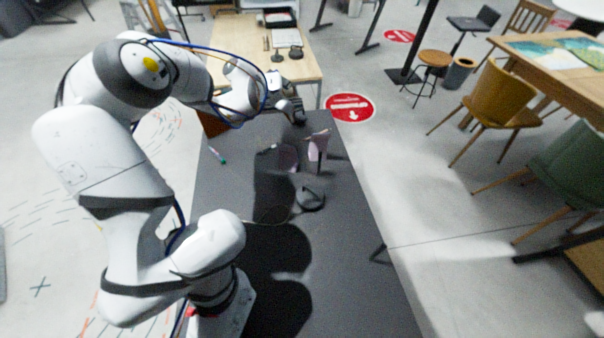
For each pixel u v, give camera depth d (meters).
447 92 2.680
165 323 1.247
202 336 0.554
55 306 1.294
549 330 1.239
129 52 0.308
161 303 0.357
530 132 2.248
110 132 0.314
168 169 1.925
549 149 1.333
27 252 1.483
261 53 1.475
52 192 1.773
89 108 0.308
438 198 1.762
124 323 0.338
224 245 0.398
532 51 1.693
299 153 1.031
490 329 1.240
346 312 0.646
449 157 2.032
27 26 3.767
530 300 1.329
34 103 2.492
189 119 2.339
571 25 2.504
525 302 1.322
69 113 0.288
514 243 1.518
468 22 2.499
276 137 1.096
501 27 3.950
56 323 1.244
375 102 2.545
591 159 1.099
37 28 3.789
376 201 1.742
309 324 0.628
